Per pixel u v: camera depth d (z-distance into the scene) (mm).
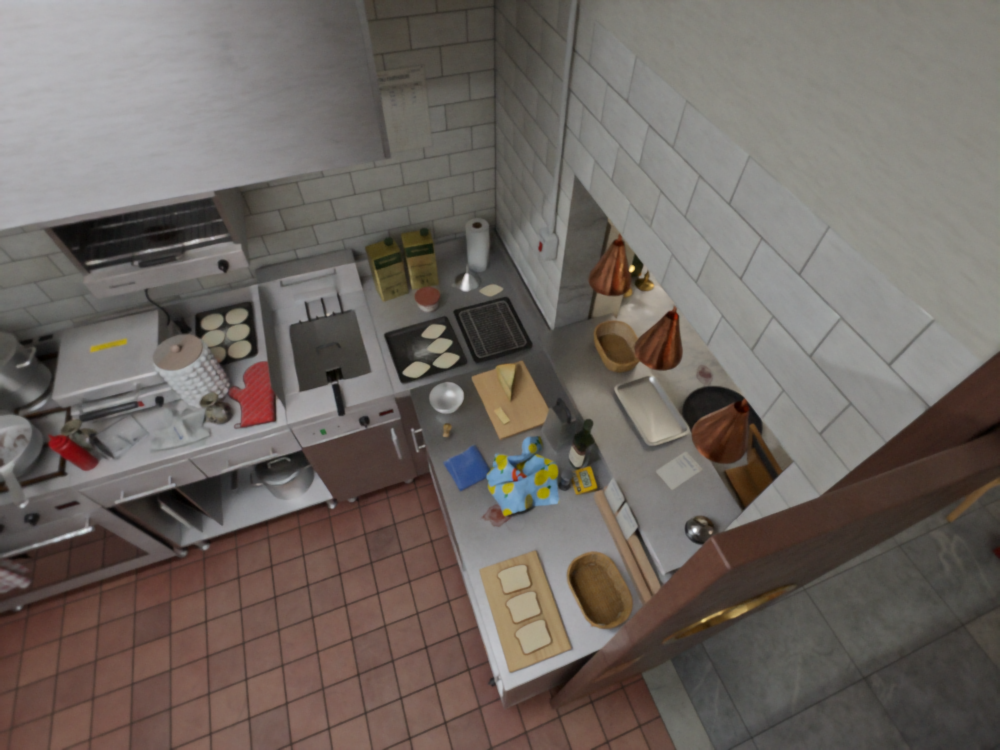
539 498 1765
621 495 1636
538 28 1494
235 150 908
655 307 2327
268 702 2166
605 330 2089
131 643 2279
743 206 932
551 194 1740
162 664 2236
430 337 2179
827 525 535
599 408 1869
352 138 966
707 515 1643
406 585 2457
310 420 1958
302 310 2257
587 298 2021
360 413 2038
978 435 644
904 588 2512
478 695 2203
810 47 726
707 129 963
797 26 735
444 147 2079
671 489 1691
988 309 607
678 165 1071
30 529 1856
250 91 847
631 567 1612
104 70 758
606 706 2193
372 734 2112
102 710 2131
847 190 733
